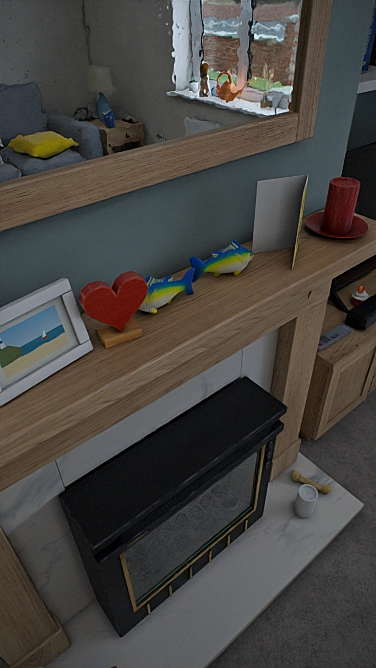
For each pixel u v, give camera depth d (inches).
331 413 71.12
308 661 50.77
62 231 29.11
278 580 56.11
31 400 26.45
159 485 40.34
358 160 57.26
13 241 27.30
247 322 33.96
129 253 33.56
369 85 49.33
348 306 71.14
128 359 29.14
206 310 33.23
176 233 35.64
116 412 36.32
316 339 54.06
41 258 29.08
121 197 30.74
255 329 43.91
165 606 53.99
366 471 70.23
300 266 37.96
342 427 77.12
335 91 39.61
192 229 36.56
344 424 77.63
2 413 25.70
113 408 35.83
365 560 59.53
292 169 41.02
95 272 32.40
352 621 53.88
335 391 67.37
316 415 68.62
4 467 31.29
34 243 28.26
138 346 30.14
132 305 29.45
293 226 39.41
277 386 56.08
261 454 50.69
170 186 32.99
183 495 41.83
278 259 38.95
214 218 37.58
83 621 52.82
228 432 44.88
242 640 52.56
